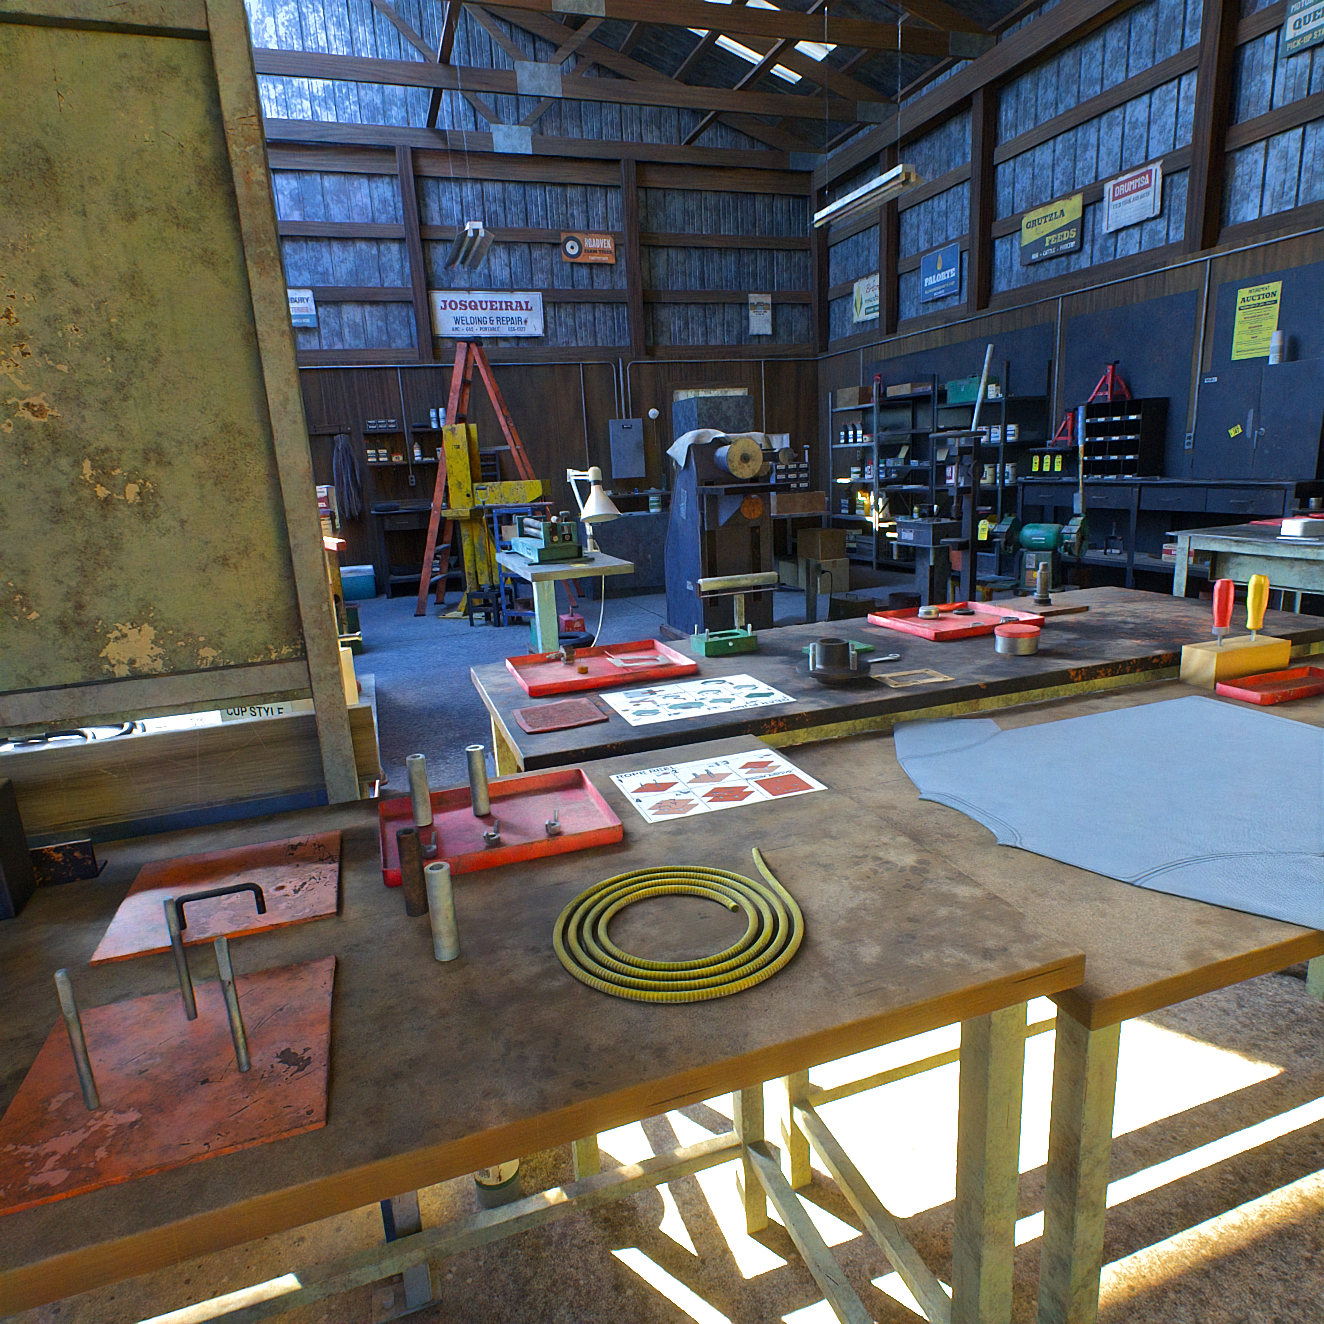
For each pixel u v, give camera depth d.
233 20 0.911
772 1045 0.612
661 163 9.549
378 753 1.271
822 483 10.705
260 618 1.075
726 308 10.119
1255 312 5.381
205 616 1.054
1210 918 0.829
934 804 1.127
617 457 9.750
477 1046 0.628
